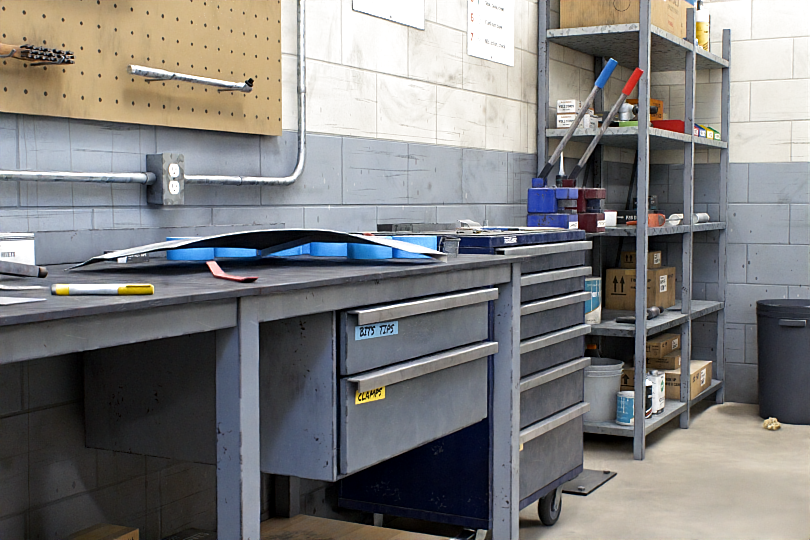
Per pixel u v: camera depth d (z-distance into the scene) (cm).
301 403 204.7
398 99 357.9
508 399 266.8
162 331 156.6
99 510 245.3
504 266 261.2
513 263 264.6
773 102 557.6
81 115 233.4
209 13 269.1
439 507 305.0
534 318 321.0
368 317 202.5
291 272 206.0
